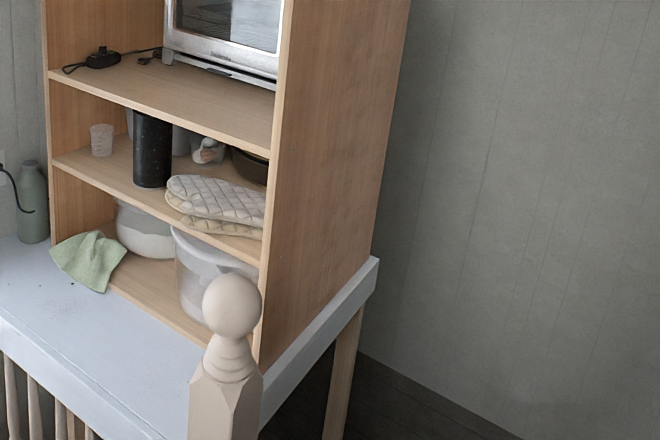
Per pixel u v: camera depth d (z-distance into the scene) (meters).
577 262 2.180
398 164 2.544
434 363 2.656
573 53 2.034
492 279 2.398
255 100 1.337
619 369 2.174
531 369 2.382
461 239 2.442
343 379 1.851
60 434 1.379
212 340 0.908
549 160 2.162
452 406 2.652
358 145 1.399
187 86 1.403
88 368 1.239
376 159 1.541
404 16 1.447
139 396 1.178
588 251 2.148
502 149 2.256
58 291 1.472
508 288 2.365
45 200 1.647
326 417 1.933
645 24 1.890
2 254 1.605
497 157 2.275
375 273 1.712
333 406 1.903
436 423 2.726
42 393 1.976
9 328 1.358
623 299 2.112
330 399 1.904
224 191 1.305
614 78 1.975
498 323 2.425
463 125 2.329
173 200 1.309
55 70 1.454
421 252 2.571
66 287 1.489
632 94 1.954
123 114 1.712
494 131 2.259
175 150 1.578
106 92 1.323
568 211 2.159
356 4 1.184
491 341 2.462
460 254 2.460
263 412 1.236
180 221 1.240
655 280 2.035
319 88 1.135
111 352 1.287
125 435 1.143
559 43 2.053
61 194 1.586
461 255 2.458
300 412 3.262
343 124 1.285
